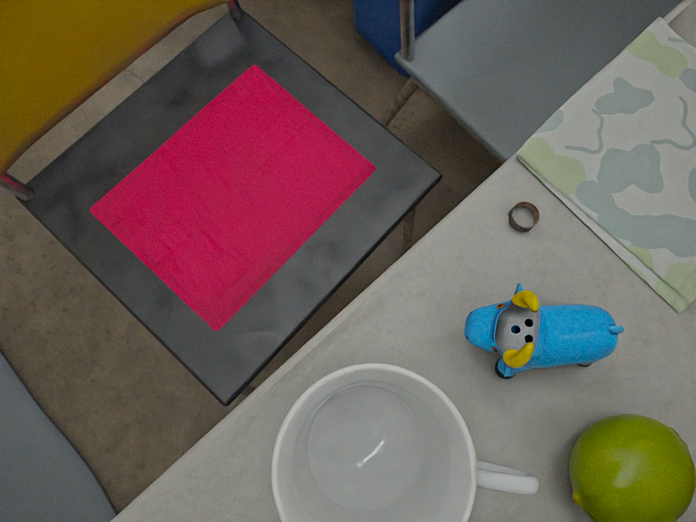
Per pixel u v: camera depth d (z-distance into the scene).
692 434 0.326
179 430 1.014
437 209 1.147
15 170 1.144
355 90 1.218
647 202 0.359
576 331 0.294
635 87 0.383
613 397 0.330
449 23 0.741
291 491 0.205
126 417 1.018
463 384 0.330
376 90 1.219
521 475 0.215
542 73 0.724
